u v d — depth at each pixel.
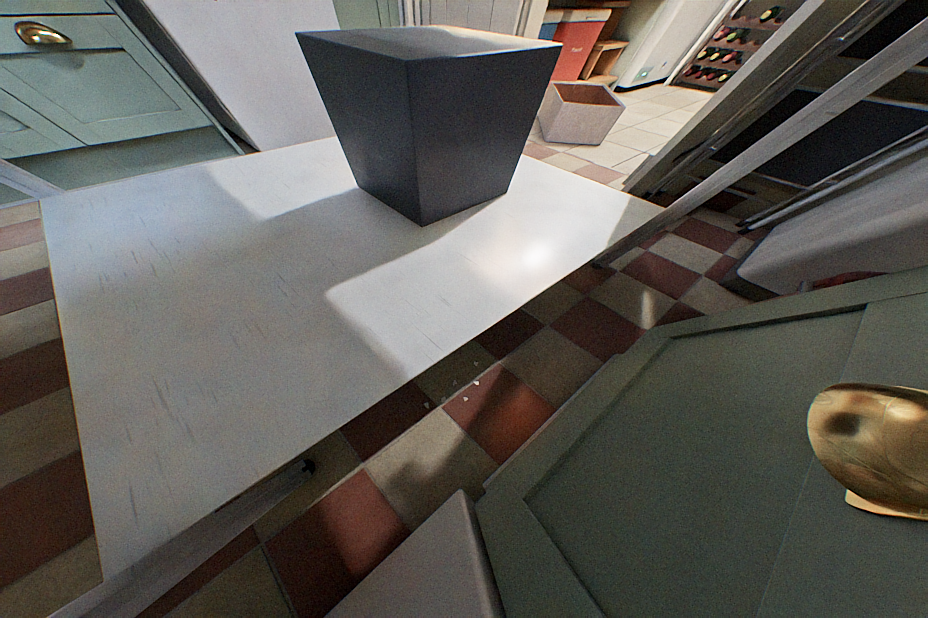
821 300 0.203
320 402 0.241
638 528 0.140
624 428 0.223
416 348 0.279
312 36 0.253
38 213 0.745
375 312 0.307
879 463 0.089
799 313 0.205
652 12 1.356
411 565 0.215
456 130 0.281
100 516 0.188
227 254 0.362
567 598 0.125
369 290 0.328
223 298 0.314
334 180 0.498
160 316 0.295
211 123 0.838
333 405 0.240
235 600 0.300
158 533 0.183
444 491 0.369
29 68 0.583
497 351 0.510
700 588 0.103
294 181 0.492
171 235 0.384
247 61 0.727
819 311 0.194
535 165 0.562
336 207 0.441
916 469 0.084
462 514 0.236
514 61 0.250
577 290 0.618
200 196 0.451
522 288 0.337
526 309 0.576
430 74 0.213
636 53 1.528
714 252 0.719
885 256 0.408
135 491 0.197
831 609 0.077
